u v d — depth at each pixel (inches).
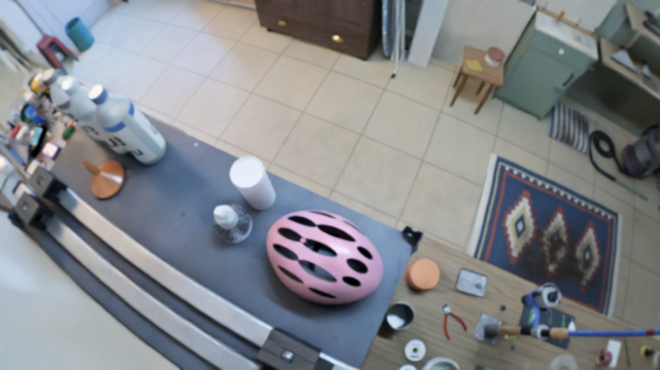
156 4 120.74
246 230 24.05
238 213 24.20
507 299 38.54
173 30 111.84
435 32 87.74
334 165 85.71
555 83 74.74
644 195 78.08
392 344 37.29
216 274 23.47
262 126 91.45
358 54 96.40
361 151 87.10
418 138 88.18
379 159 85.97
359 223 24.71
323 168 85.48
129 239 23.75
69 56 112.29
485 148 86.35
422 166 84.75
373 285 20.01
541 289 28.13
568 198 79.04
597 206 77.54
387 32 84.10
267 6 93.86
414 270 38.91
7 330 10.89
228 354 20.28
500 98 92.36
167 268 22.77
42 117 50.65
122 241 23.68
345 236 20.70
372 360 36.62
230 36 107.85
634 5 52.37
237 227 24.15
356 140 88.50
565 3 63.28
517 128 88.80
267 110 93.63
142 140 24.31
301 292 20.50
